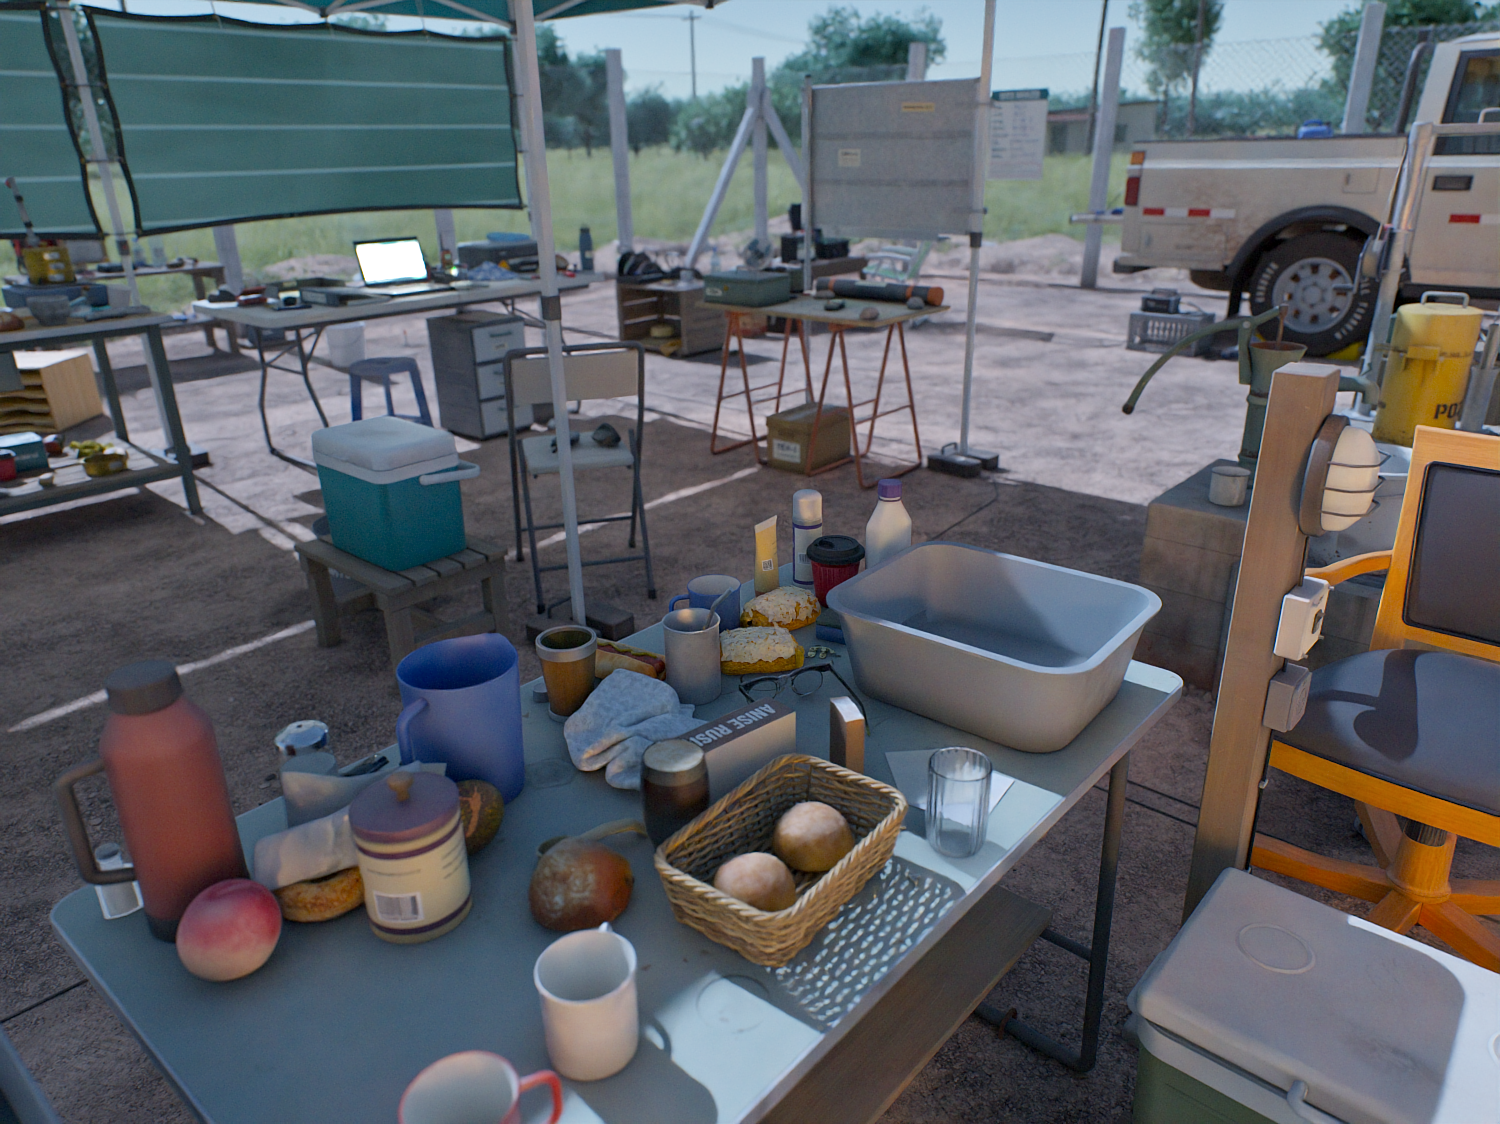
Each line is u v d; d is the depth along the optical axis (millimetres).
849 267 8699
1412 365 3258
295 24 4998
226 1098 854
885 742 1327
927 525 4084
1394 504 2451
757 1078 860
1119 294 9613
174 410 4223
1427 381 3246
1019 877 2153
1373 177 6299
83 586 3672
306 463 4965
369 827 967
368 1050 895
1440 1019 1193
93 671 3078
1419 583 1955
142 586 3662
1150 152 7108
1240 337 2811
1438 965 1269
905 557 1551
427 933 1010
